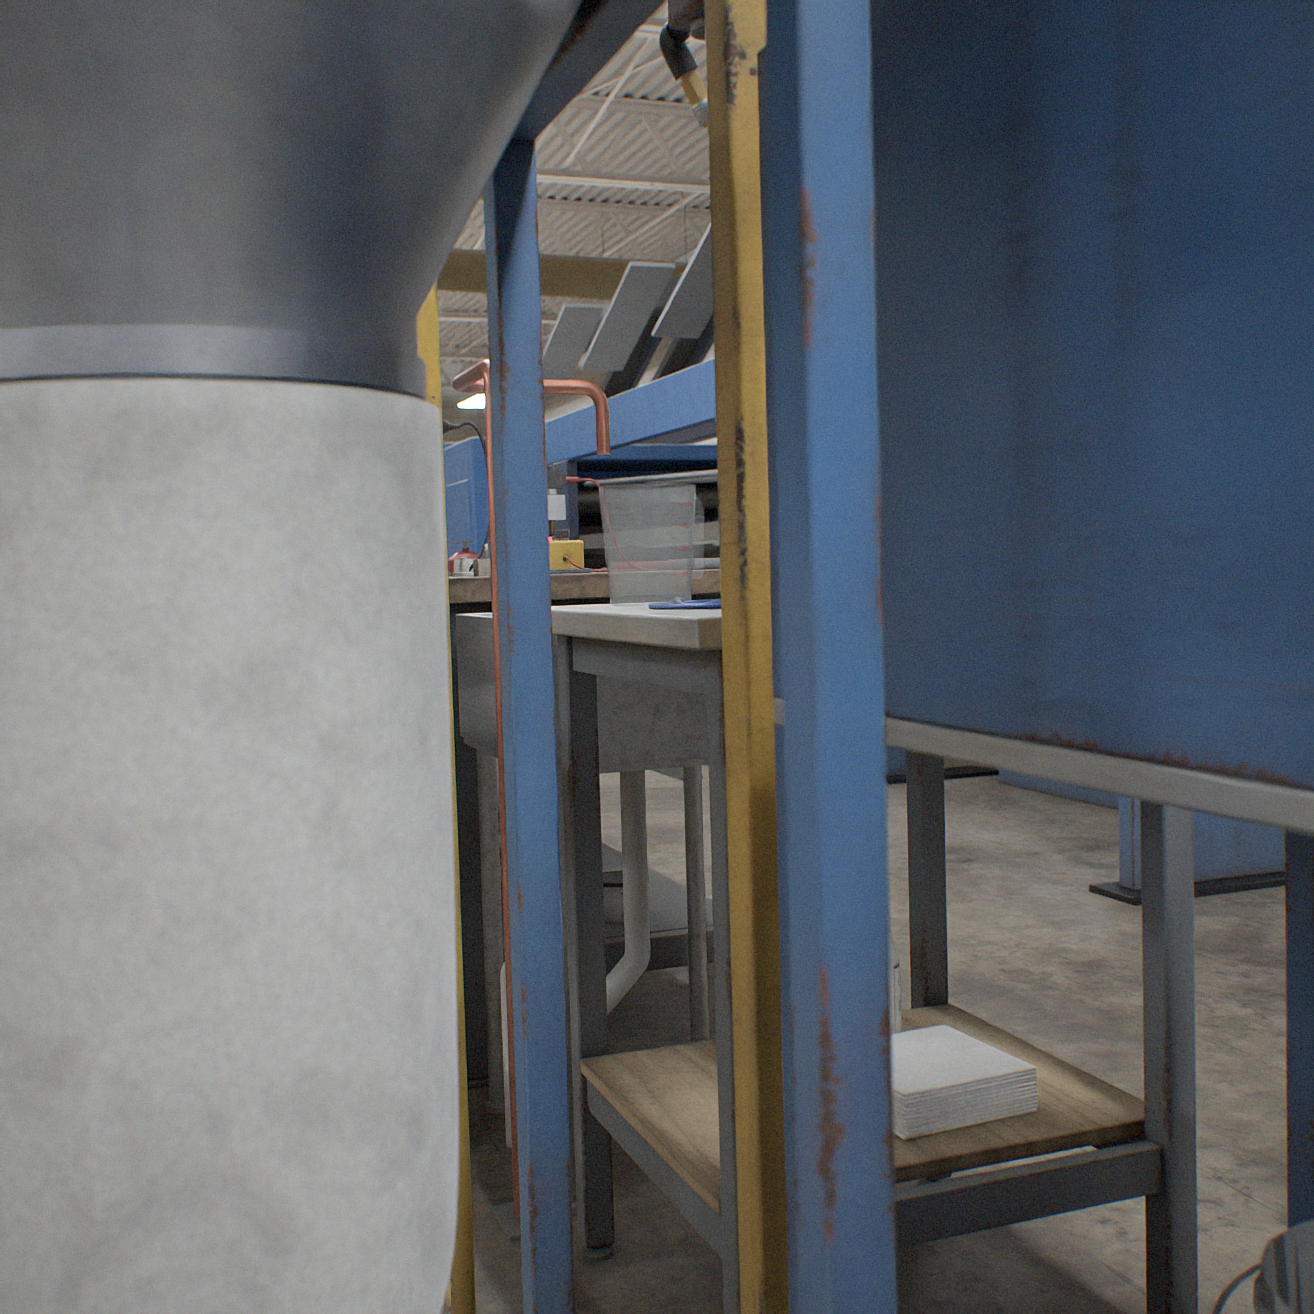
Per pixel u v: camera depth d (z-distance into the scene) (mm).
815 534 719
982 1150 1526
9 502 762
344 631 815
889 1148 747
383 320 861
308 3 732
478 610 2492
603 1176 1870
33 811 767
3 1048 781
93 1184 775
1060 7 770
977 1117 1594
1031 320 807
